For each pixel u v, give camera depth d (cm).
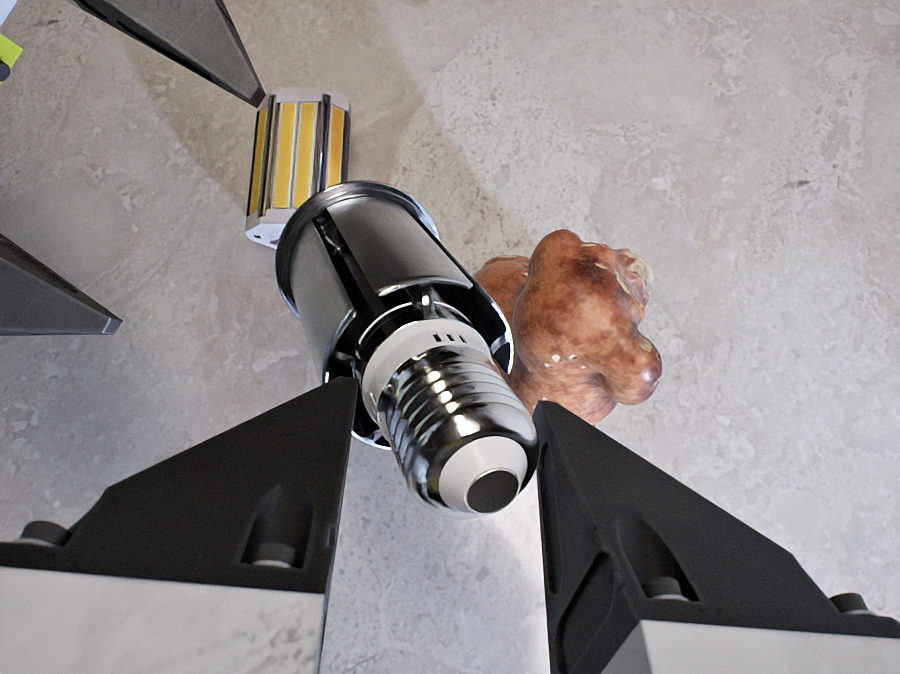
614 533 10.0
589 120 41.6
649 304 38.0
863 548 34.1
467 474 11.3
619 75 42.6
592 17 44.0
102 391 36.7
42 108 42.2
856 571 33.7
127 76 42.9
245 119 41.8
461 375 12.3
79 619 7.0
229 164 40.9
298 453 10.7
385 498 35.0
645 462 12.3
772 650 8.1
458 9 44.2
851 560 33.9
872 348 37.2
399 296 14.9
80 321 15.6
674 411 36.2
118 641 6.9
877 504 34.7
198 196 40.3
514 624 33.1
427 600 33.5
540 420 13.9
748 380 36.7
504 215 39.7
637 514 10.6
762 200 39.9
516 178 40.5
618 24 43.8
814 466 35.3
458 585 33.7
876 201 39.9
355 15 44.1
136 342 37.6
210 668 6.8
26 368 37.2
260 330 37.7
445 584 33.7
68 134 41.6
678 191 40.1
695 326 37.6
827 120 41.5
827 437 35.7
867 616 9.1
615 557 9.4
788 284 38.3
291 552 8.5
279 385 36.8
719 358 37.1
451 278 14.2
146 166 40.9
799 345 37.3
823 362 37.0
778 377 36.7
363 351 14.2
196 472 9.7
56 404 36.6
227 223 39.7
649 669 7.7
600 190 40.2
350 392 13.1
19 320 15.3
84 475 35.4
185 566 7.9
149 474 9.5
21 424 36.2
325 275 15.8
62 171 40.8
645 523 10.4
